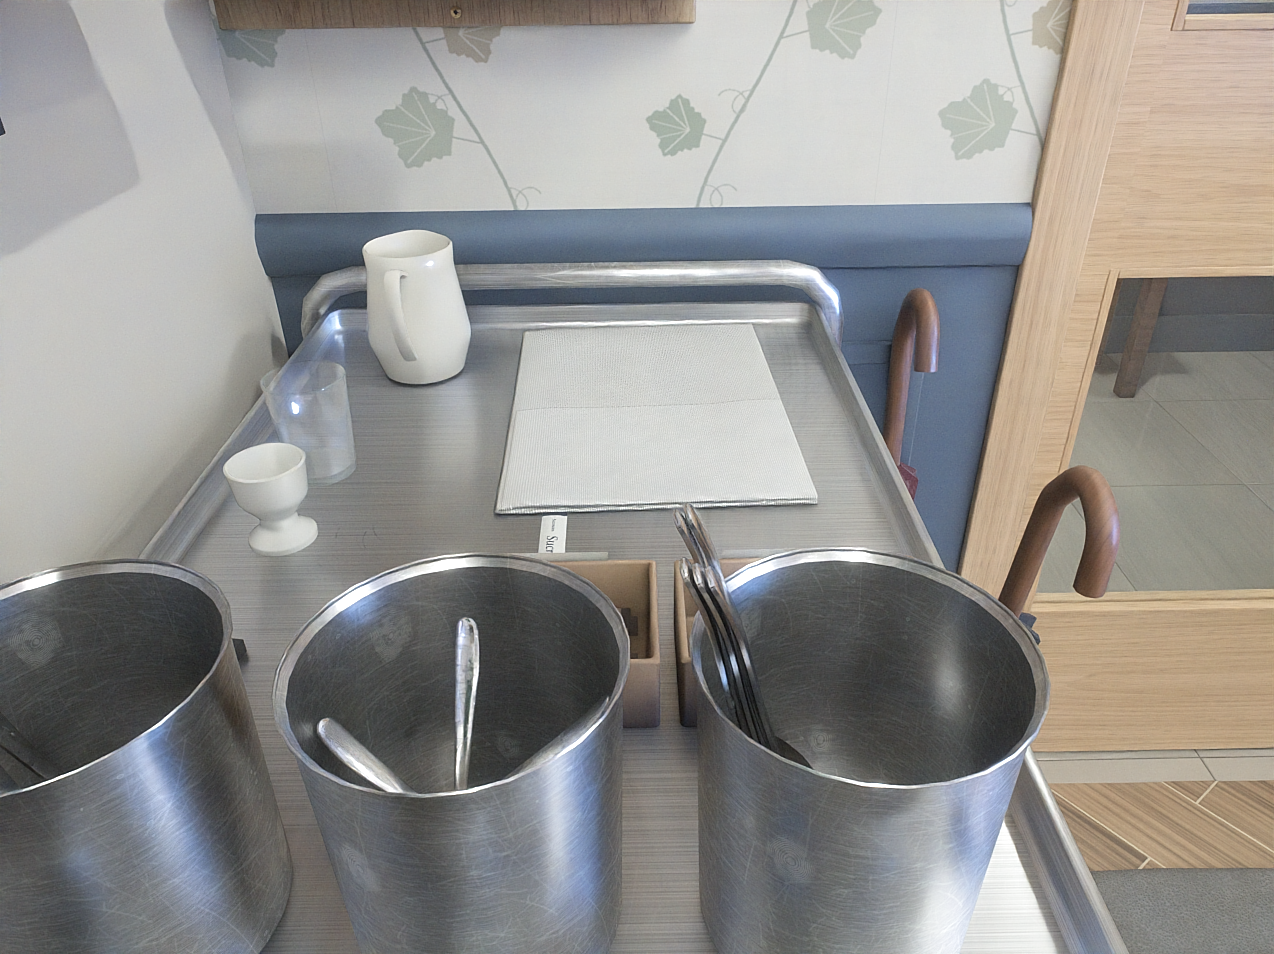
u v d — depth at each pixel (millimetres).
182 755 309
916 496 1103
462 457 715
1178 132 1046
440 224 918
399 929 314
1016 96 873
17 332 564
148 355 714
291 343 993
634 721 473
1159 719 1524
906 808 278
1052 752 1570
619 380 818
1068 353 1185
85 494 630
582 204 920
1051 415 1231
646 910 389
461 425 760
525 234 918
